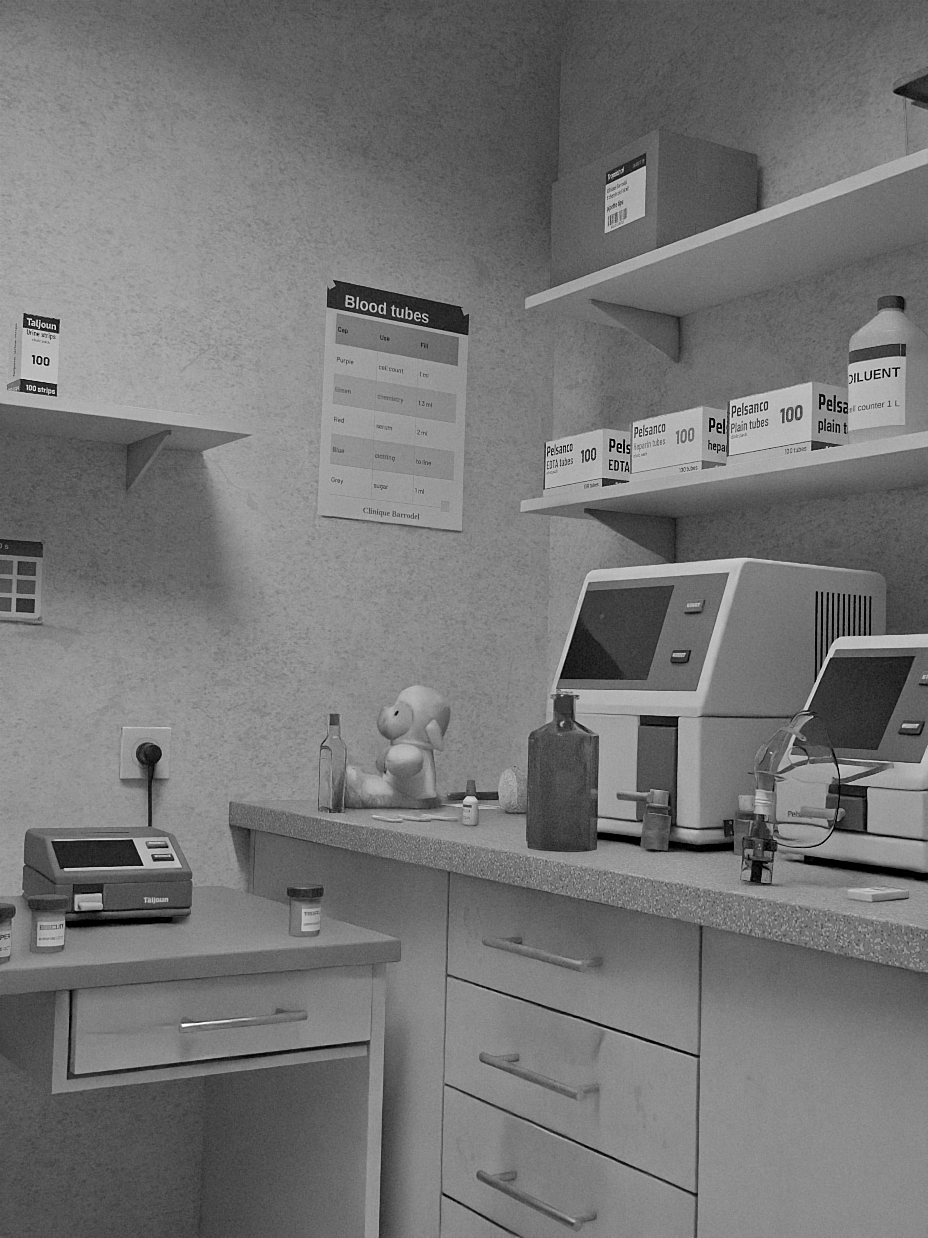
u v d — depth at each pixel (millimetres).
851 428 1936
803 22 2360
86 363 2391
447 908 1978
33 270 2350
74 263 2386
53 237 2369
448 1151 1945
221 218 2525
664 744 1870
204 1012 1856
